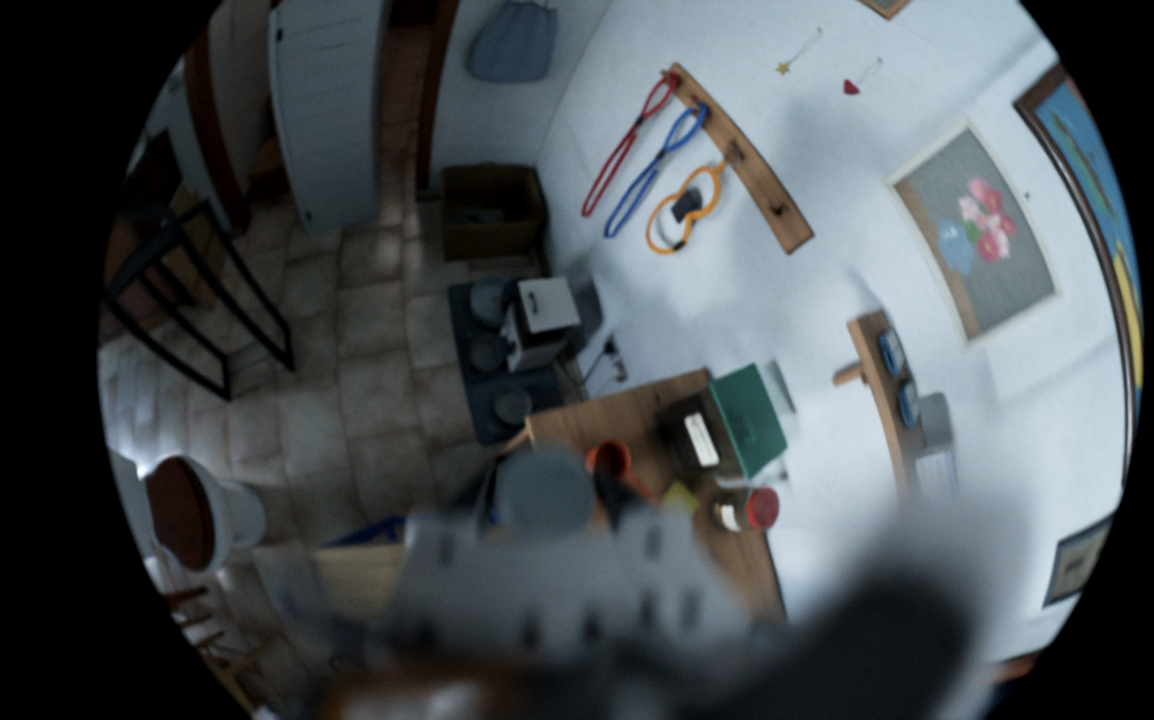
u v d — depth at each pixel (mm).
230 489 503
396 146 1489
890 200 377
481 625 55
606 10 834
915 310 380
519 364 1264
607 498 149
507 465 161
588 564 84
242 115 534
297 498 732
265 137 868
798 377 597
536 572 79
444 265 1396
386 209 1339
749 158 573
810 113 447
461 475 1112
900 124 314
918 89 256
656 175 839
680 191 718
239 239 830
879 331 379
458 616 56
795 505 619
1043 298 168
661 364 962
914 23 188
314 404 907
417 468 1041
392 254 1286
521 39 809
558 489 161
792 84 452
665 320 917
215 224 342
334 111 678
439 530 95
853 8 265
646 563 86
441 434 1136
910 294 383
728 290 717
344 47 481
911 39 214
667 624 61
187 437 439
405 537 910
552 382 1430
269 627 364
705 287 774
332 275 1104
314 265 1065
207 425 545
